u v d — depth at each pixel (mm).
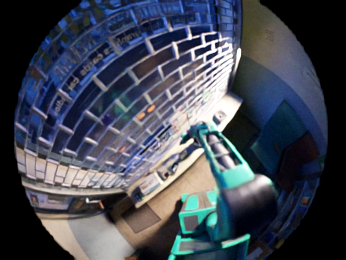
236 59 624
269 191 67
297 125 377
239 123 1399
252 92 926
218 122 925
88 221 707
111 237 762
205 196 781
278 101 609
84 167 507
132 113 2096
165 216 1119
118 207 1309
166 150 897
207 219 406
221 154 214
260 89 775
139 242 916
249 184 102
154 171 895
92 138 2231
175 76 2264
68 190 276
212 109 999
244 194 90
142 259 591
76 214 537
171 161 896
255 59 551
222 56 689
